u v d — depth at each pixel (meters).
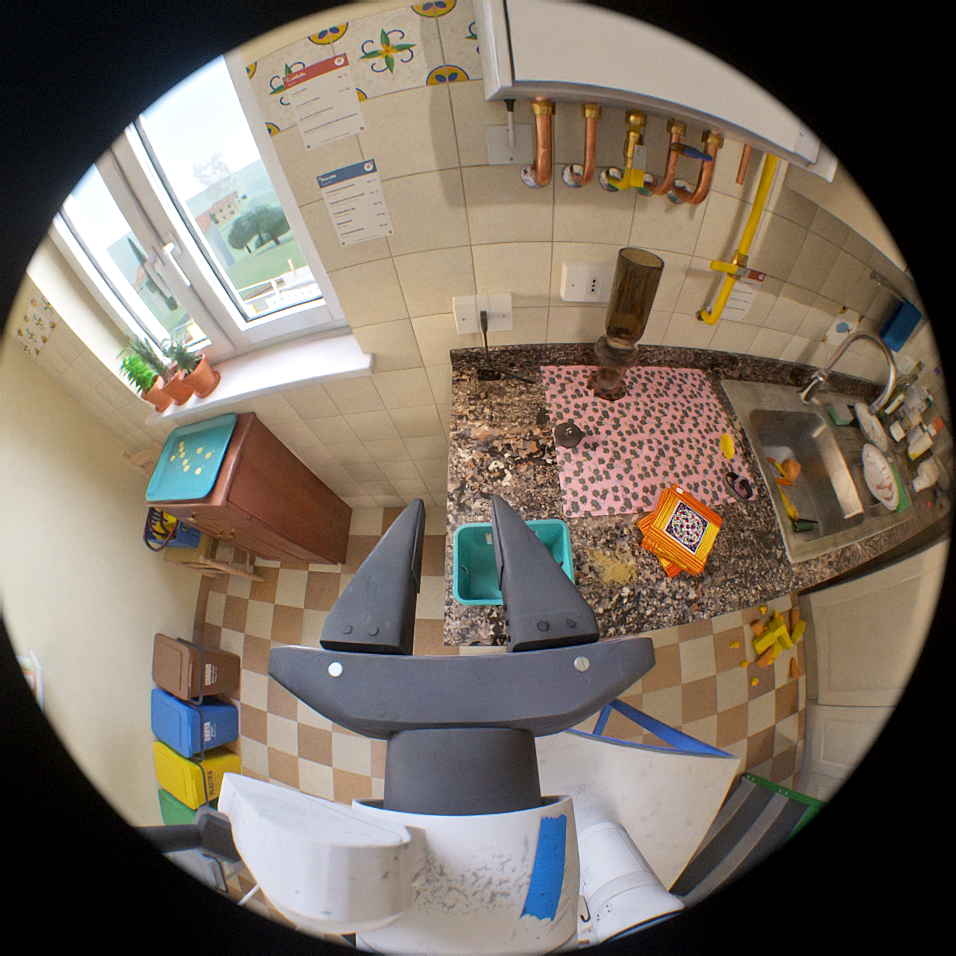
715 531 0.438
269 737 1.049
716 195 0.308
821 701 0.618
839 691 0.535
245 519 0.848
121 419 0.819
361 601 0.128
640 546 0.496
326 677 0.093
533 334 0.665
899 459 0.424
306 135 0.263
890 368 0.251
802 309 0.446
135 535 1.000
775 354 0.598
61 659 0.414
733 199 0.300
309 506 1.208
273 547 1.168
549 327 0.645
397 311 0.609
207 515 0.841
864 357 0.473
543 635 0.113
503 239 0.467
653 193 0.341
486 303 0.566
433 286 0.558
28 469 0.422
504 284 0.554
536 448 0.612
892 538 0.342
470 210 0.419
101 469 0.821
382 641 0.112
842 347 0.391
